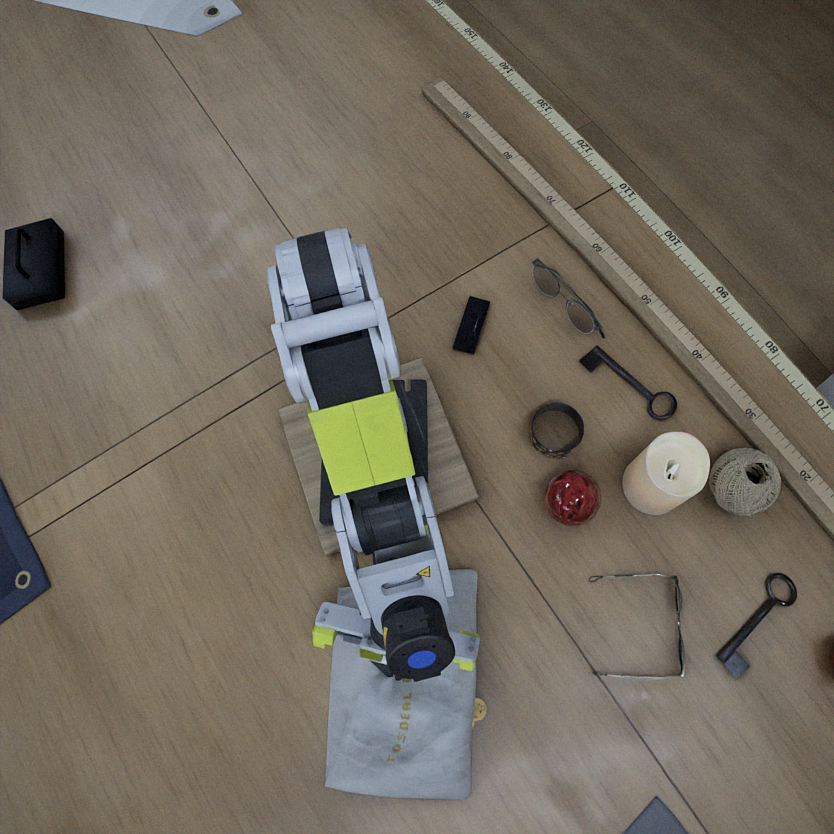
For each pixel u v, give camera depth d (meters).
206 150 0.991
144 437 0.835
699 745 0.689
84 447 0.834
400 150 0.975
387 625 0.539
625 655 0.725
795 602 0.736
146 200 0.964
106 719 0.720
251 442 0.827
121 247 0.937
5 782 0.699
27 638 0.754
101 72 1.064
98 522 0.799
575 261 0.899
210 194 0.962
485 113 0.994
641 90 1.796
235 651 0.743
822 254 1.597
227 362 0.866
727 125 1.745
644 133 1.742
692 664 0.719
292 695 0.724
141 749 0.709
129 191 0.971
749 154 1.709
